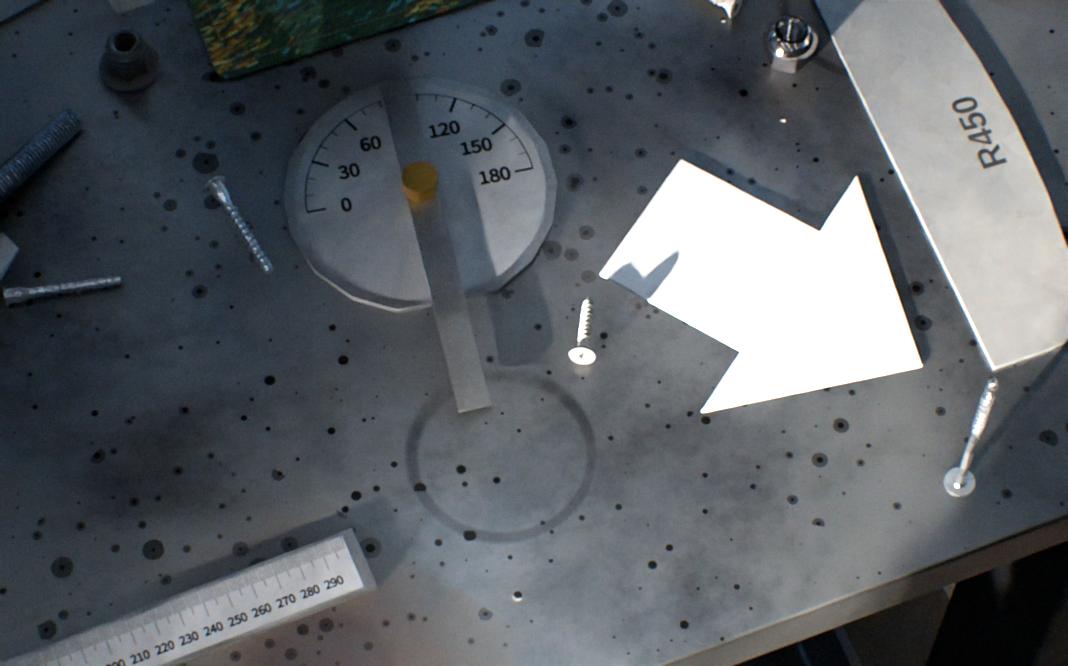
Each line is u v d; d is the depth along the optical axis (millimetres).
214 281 1110
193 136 1146
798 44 1147
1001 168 1136
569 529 1054
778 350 1093
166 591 1040
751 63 1165
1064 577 1270
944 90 1156
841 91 1158
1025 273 1110
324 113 1148
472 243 1115
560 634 1031
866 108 1153
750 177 1136
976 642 1436
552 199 1126
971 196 1129
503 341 1096
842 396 1083
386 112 1144
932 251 1118
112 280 1104
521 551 1049
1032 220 1123
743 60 1166
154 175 1136
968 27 1175
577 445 1072
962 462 1046
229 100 1155
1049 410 1080
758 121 1150
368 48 1169
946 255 1114
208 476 1065
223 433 1074
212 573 1044
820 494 1061
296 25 1172
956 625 1462
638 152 1142
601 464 1068
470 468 1067
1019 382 1087
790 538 1052
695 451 1071
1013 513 1057
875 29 1172
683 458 1069
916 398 1083
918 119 1148
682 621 1034
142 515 1056
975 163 1137
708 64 1165
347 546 1047
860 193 1130
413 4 1178
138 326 1099
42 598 1038
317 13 1175
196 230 1122
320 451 1071
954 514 1057
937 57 1165
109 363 1090
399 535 1052
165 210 1127
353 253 1113
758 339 1095
